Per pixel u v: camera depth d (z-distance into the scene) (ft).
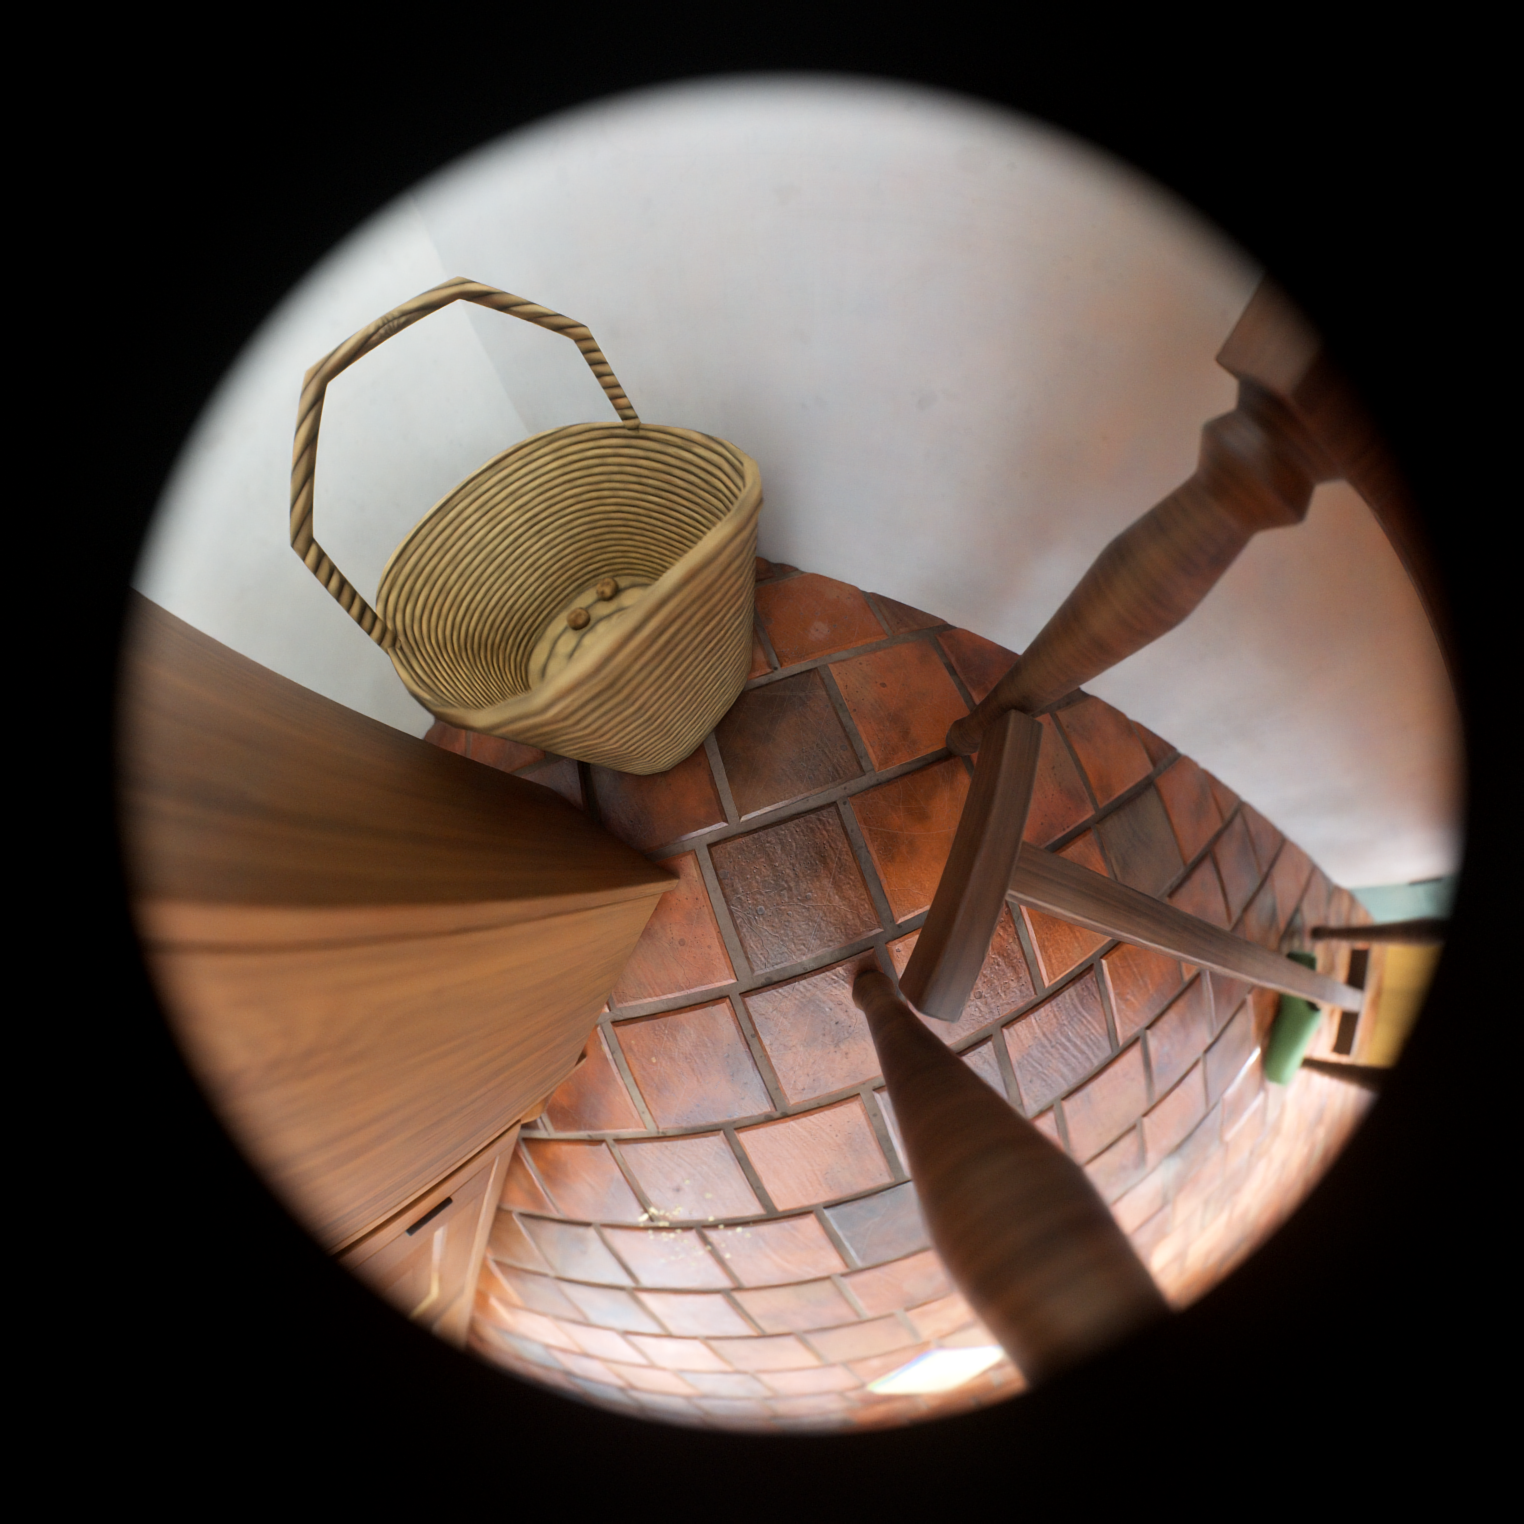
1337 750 0.466
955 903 0.640
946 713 1.275
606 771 1.234
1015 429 0.605
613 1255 0.527
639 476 0.914
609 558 1.387
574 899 0.532
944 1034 0.916
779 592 1.477
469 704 0.630
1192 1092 0.625
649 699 0.697
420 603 0.776
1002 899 0.611
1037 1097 0.786
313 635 0.619
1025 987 0.945
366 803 0.278
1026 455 0.653
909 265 0.329
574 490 1.049
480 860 0.403
